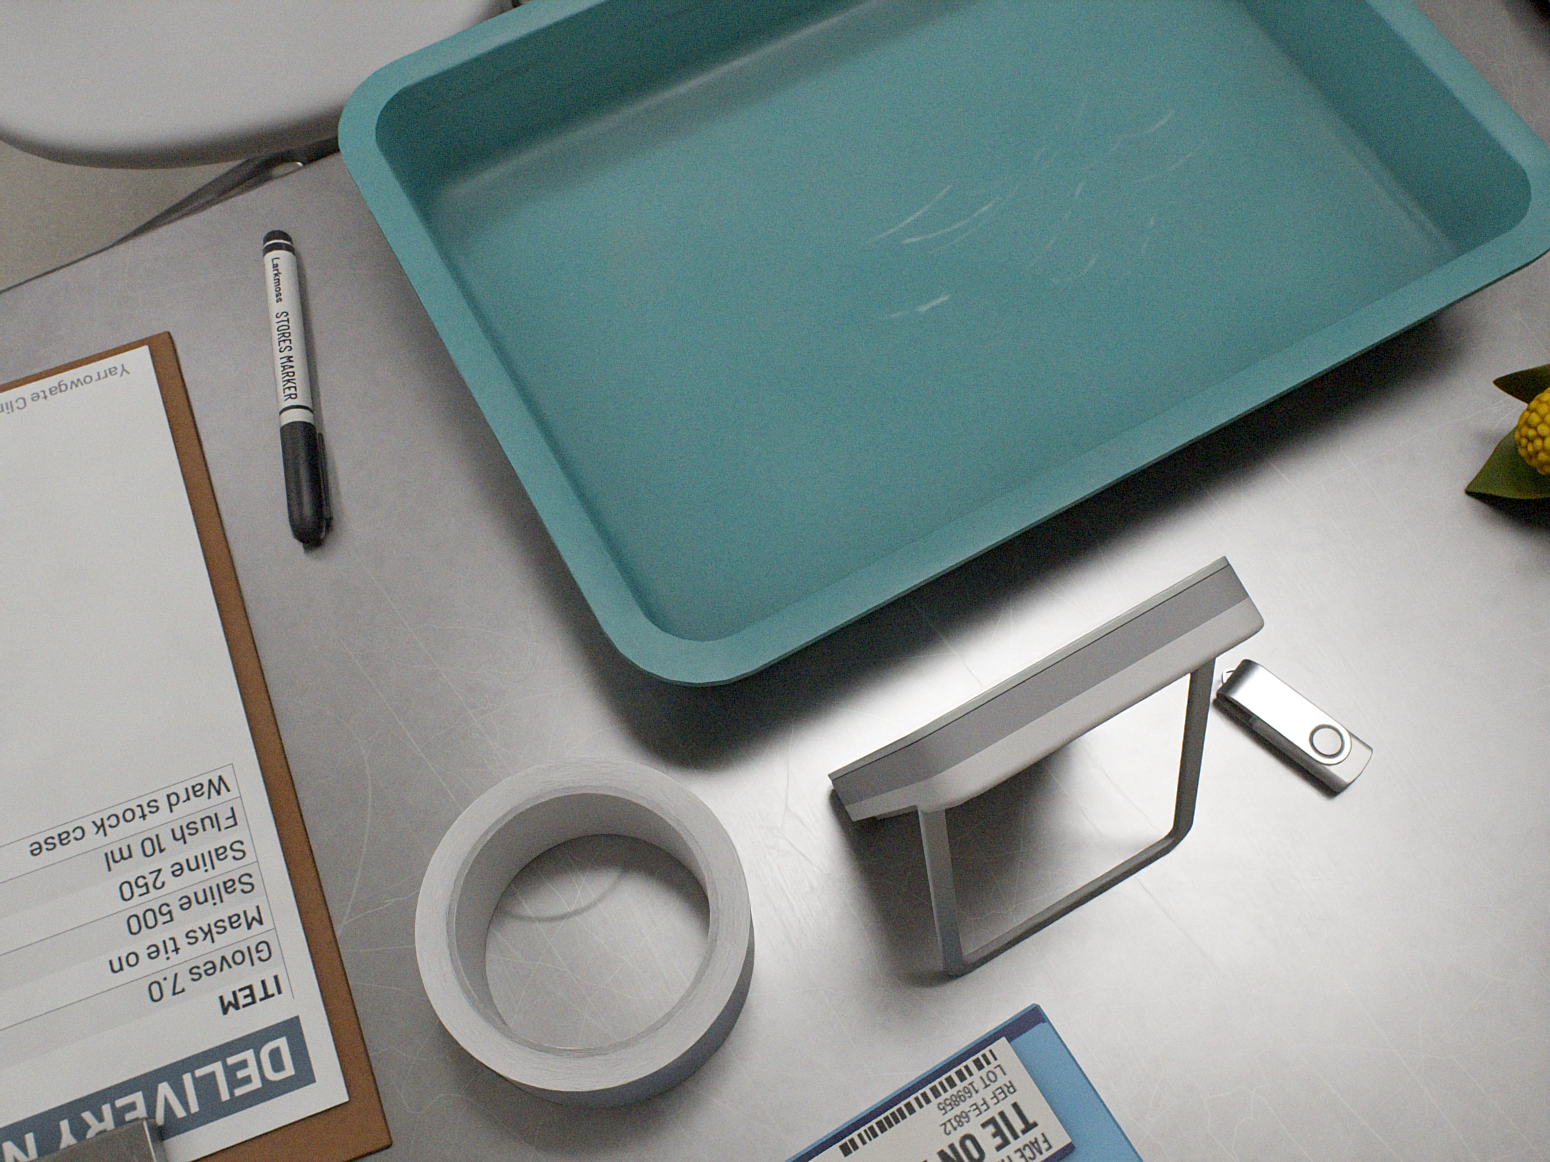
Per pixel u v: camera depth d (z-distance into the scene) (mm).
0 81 1216
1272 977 516
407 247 569
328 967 521
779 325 611
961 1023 512
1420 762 543
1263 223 624
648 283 620
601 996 518
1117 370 600
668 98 655
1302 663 558
